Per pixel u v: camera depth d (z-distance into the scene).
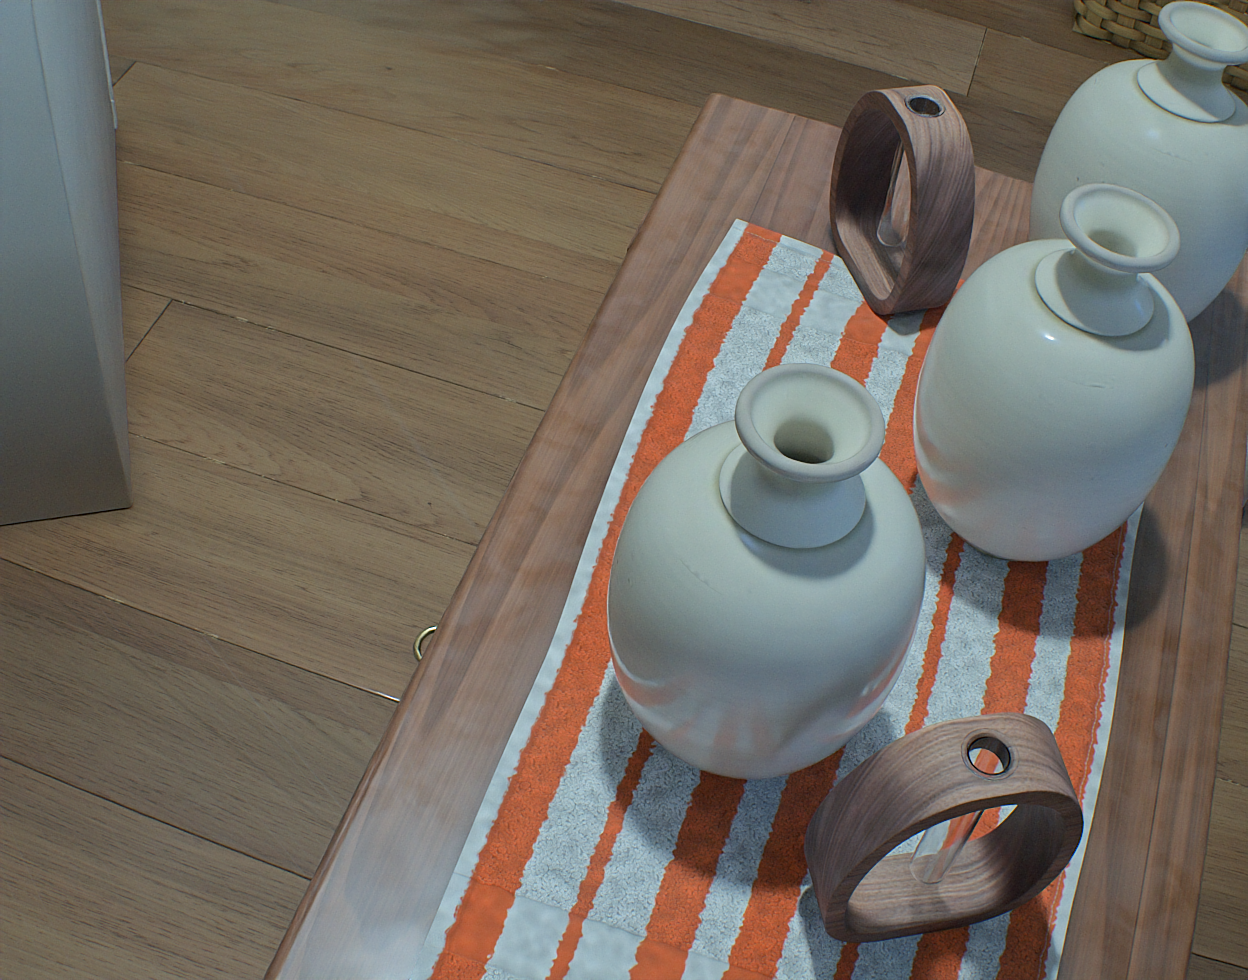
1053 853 0.755
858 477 0.735
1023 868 0.786
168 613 1.461
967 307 0.857
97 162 1.571
